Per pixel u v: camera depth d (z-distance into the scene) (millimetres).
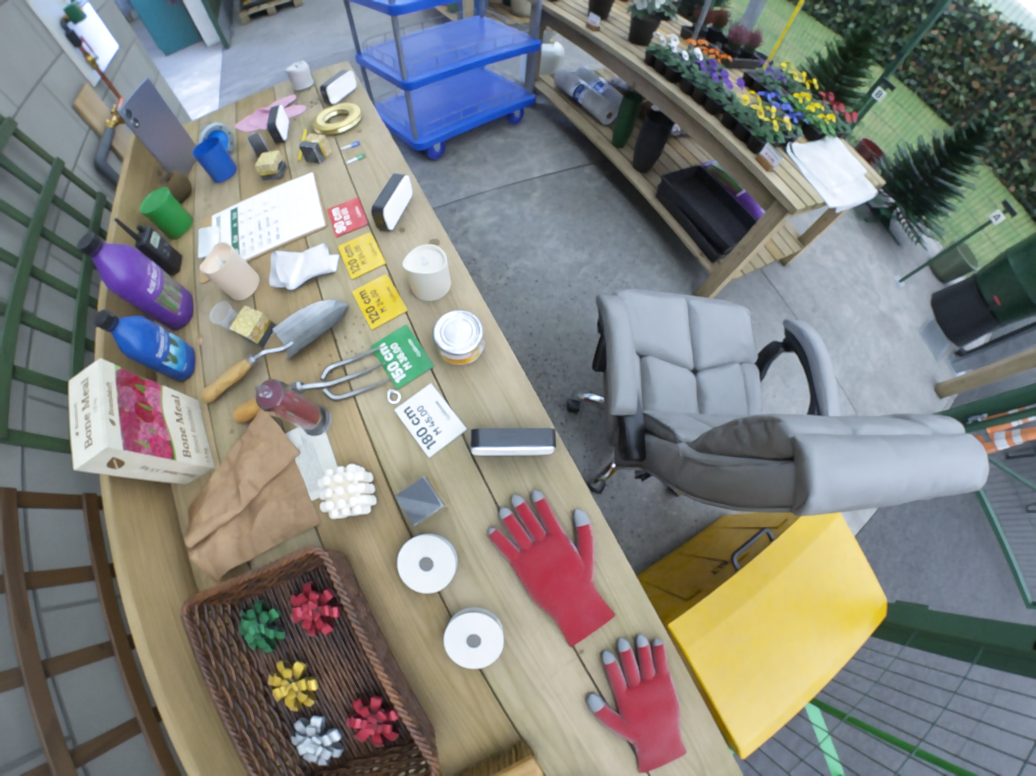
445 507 518
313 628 417
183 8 2219
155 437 395
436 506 471
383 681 352
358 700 392
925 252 2110
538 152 1946
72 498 421
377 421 554
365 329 604
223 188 709
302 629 432
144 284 462
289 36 2533
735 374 956
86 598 408
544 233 1727
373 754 379
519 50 1504
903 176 1840
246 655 399
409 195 697
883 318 1781
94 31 696
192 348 561
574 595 472
